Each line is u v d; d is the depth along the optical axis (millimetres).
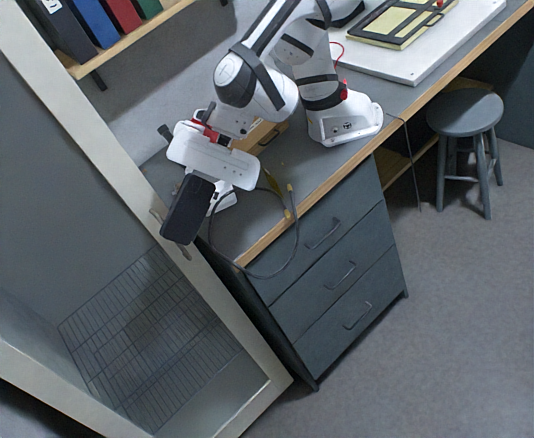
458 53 1463
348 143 1359
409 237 2171
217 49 1660
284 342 1557
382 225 1587
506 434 1534
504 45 1999
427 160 2450
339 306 1637
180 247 1146
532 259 1899
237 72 838
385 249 1664
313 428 1754
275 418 1827
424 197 2296
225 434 1684
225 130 975
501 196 2148
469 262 1984
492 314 1807
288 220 1263
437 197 2145
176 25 1535
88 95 1459
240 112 984
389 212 2308
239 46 850
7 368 1046
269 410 1856
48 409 1341
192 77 1647
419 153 2053
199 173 1510
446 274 1984
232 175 1015
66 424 1369
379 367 1820
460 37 1472
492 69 2128
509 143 2338
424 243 2122
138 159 1653
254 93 861
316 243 1407
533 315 1753
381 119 1365
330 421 1750
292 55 1133
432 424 1627
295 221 1248
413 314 1916
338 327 1694
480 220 2102
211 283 1322
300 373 1798
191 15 1551
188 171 1016
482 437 1551
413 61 1473
